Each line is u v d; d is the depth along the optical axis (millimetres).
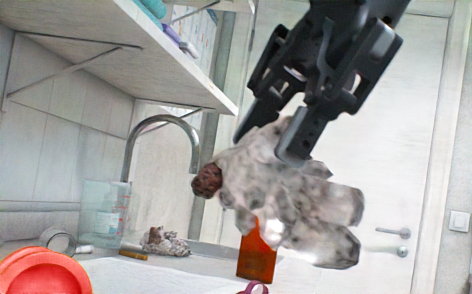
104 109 1884
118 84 1890
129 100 2082
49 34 1324
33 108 1465
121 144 2069
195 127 3065
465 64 3149
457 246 3085
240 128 505
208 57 3116
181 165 2917
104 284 1015
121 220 1562
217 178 472
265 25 3291
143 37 1215
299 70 496
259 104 507
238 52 3285
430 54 3171
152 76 1650
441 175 3105
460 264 3077
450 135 3110
